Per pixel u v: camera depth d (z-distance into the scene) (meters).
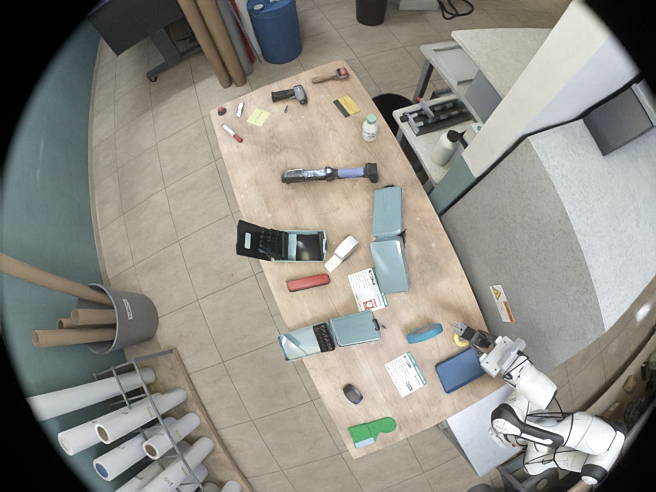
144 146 2.179
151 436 1.433
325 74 1.269
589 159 0.552
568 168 0.547
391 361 1.087
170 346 1.940
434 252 1.146
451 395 1.064
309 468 1.809
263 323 1.970
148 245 2.050
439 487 1.766
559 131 0.562
